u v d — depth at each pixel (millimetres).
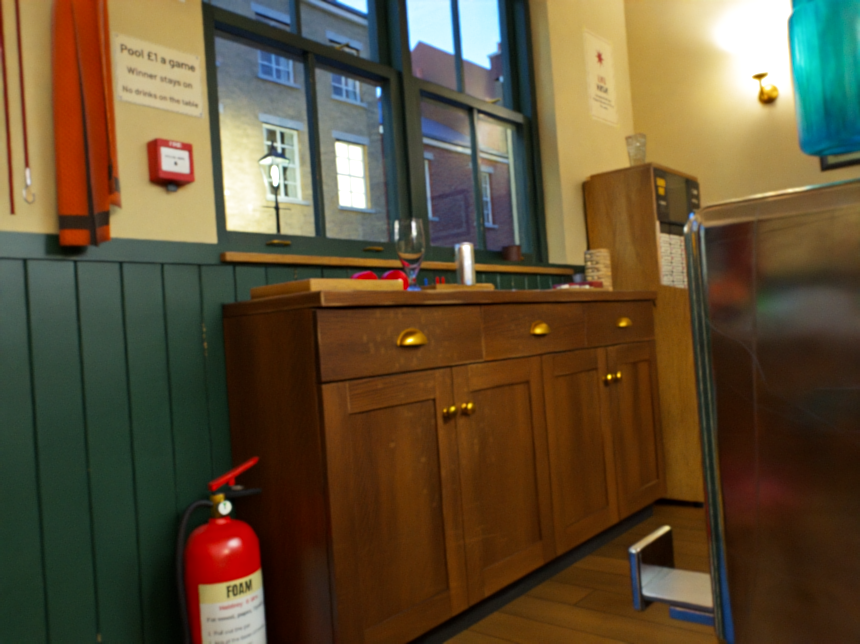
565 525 2184
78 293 1439
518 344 2050
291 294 1523
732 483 179
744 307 176
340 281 1586
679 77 3469
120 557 1467
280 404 1558
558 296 2205
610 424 2463
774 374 172
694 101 3426
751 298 175
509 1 3068
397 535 1623
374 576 1559
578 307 2342
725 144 3340
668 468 2922
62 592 1376
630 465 2580
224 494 1499
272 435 1579
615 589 2086
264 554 1612
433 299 1736
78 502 1410
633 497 2564
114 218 1505
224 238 1828
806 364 167
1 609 1293
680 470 2890
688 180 3255
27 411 1349
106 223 1374
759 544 175
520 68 3056
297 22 2138
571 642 1760
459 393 1823
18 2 1328
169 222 1602
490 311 1953
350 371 1535
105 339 1473
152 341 1553
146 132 1574
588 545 2417
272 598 1598
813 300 166
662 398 2929
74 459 1410
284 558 1566
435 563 1718
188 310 1625
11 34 1372
